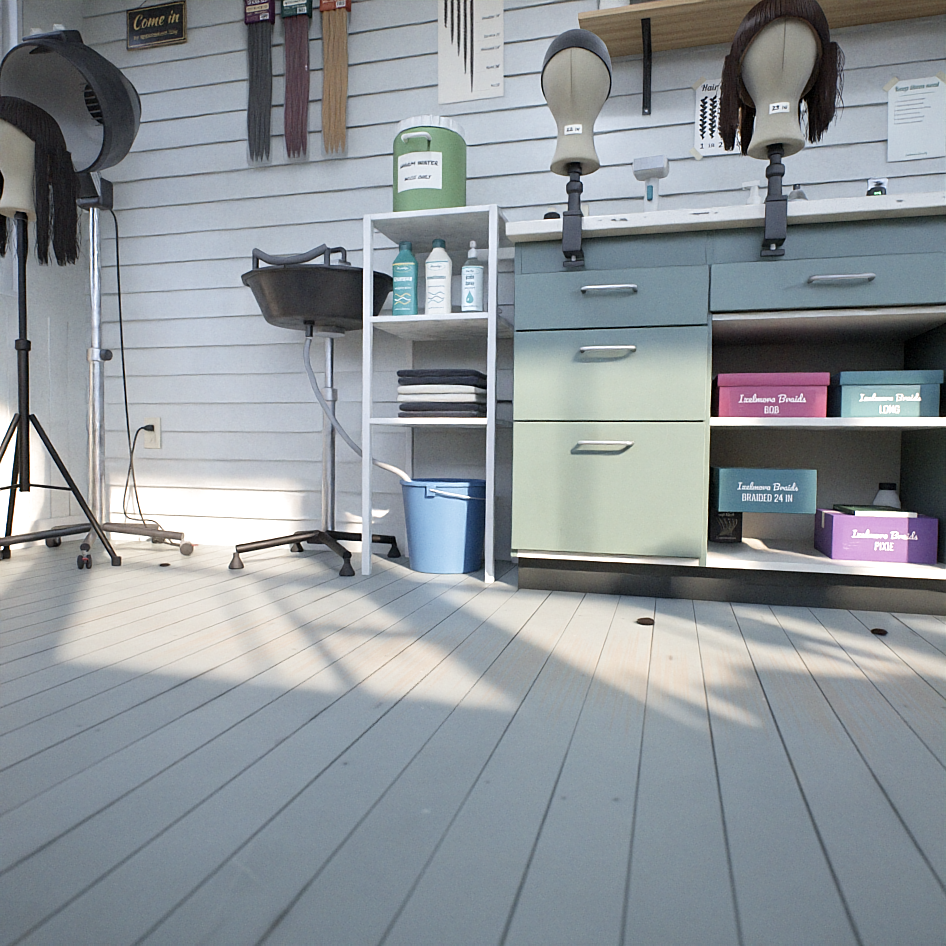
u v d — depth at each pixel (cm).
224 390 256.0
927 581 159.9
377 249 239.5
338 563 220.5
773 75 151.1
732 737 90.8
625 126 216.1
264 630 140.3
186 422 260.5
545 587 182.7
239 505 256.0
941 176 195.6
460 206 206.1
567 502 173.6
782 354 203.6
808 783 78.5
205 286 256.1
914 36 195.9
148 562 218.4
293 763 82.0
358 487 243.3
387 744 87.5
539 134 223.1
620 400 169.4
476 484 202.6
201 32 253.9
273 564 217.3
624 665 120.4
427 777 78.9
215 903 56.9
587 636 138.6
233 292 254.1
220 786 76.3
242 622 146.4
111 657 121.6
